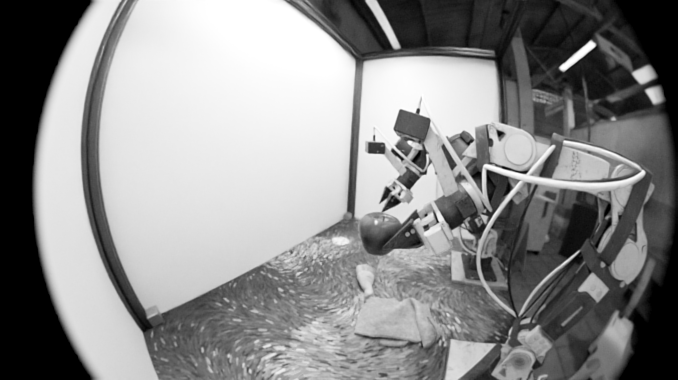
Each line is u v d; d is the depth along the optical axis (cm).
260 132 50.3
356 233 90.3
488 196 20.6
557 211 219.2
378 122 98.7
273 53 46.0
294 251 68.3
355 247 76.1
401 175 50.4
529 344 10.5
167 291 24.7
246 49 37.0
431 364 24.0
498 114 68.4
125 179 16.5
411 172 48.5
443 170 23.6
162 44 15.5
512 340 13.4
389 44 371.3
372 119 100.0
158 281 22.9
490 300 39.7
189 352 16.6
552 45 203.9
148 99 18.1
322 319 37.3
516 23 30.2
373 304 41.4
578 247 119.9
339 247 75.2
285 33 46.9
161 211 25.6
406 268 61.4
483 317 33.9
